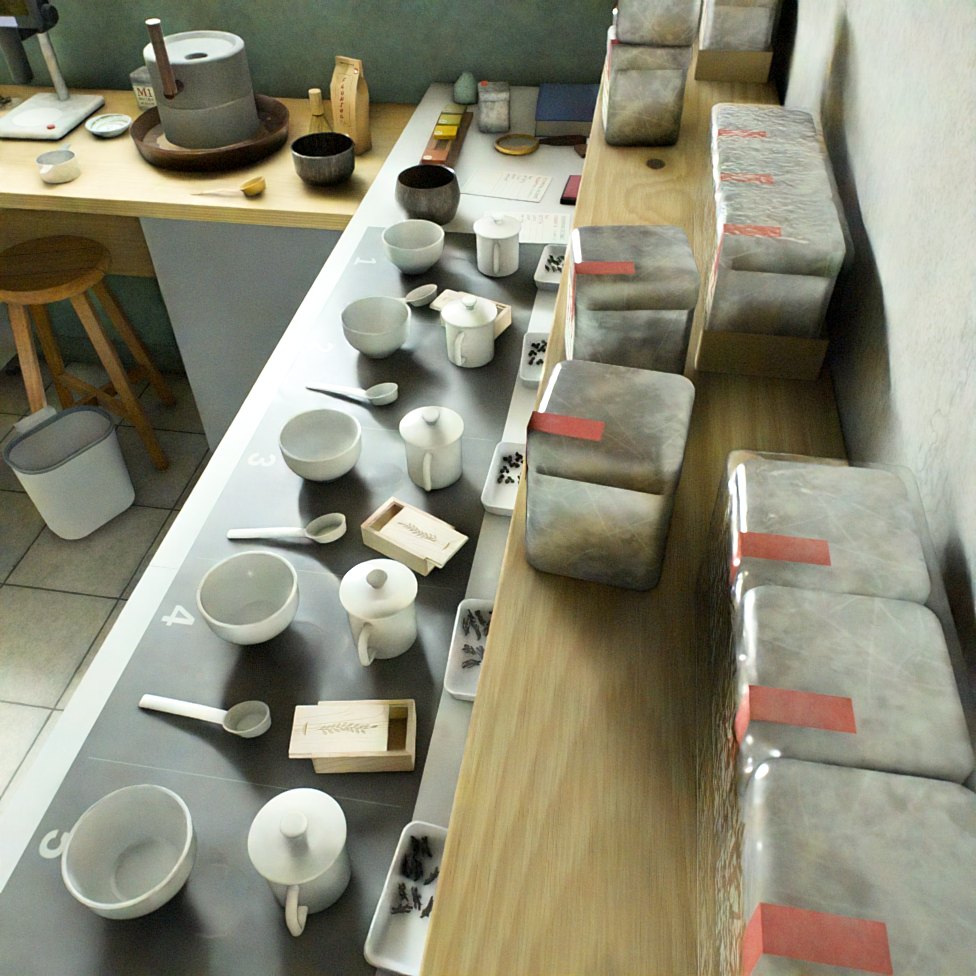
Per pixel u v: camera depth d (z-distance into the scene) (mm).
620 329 459
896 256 422
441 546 922
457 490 1023
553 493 368
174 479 2369
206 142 1787
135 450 2458
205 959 661
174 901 692
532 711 354
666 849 313
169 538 976
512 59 1923
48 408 2158
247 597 899
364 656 810
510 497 1009
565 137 1701
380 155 1821
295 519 994
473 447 1077
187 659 858
